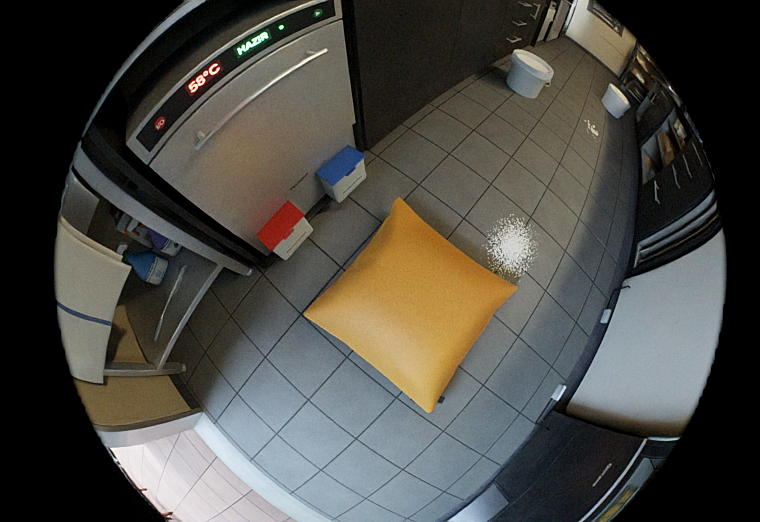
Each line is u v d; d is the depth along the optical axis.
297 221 0.713
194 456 0.654
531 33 1.003
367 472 0.701
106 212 0.461
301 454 0.712
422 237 0.767
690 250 0.359
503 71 1.164
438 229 0.900
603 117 1.149
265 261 0.869
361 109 0.657
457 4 0.452
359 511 0.648
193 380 0.754
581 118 1.106
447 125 1.016
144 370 0.496
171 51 0.289
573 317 0.828
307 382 0.778
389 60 0.545
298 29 0.291
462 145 0.990
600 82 1.342
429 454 0.720
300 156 0.615
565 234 0.906
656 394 0.293
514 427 0.737
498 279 0.784
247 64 0.283
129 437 0.244
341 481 0.687
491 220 0.911
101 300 0.212
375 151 0.975
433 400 0.689
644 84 0.959
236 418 0.730
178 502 0.482
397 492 0.678
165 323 0.612
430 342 0.662
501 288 0.765
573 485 0.325
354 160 0.759
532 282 0.860
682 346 0.265
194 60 0.208
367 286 0.698
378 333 0.684
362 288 0.700
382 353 0.692
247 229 0.658
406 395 0.773
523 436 0.725
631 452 0.222
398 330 0.673
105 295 0.223
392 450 0.725
